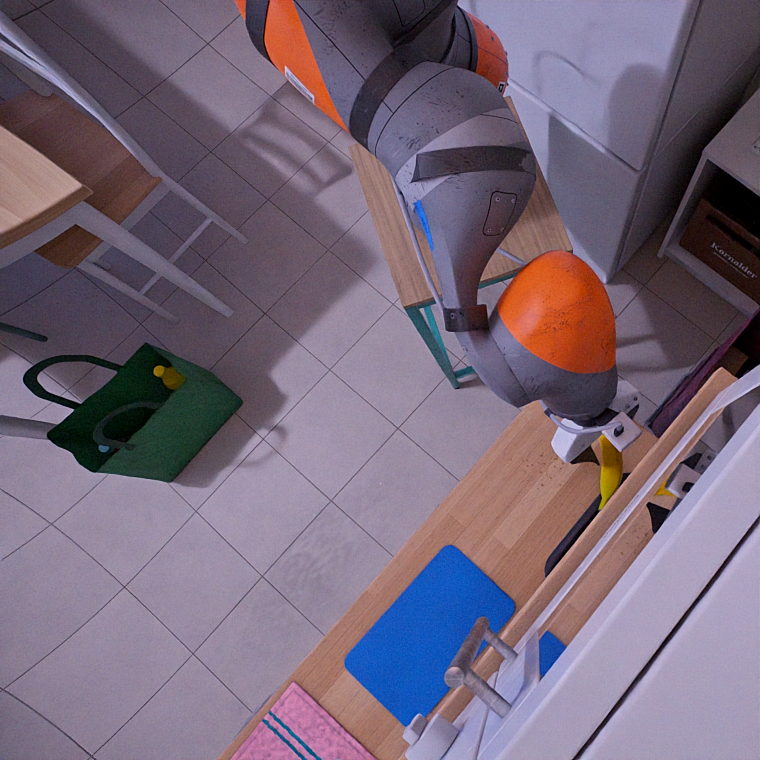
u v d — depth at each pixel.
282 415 1.932
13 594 1.816
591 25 1.078
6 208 1.251
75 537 1.847
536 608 0.533
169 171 2.109
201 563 1.834
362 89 0.486
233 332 1.988
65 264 1.546
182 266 2.035
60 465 1.892
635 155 1.310
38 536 1.848
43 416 1.924
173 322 1.977
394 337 1.989
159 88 2.173
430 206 0.521
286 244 2.054
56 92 2.152
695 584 0.280
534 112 1.450
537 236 1.237
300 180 2.105
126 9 2.222
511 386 0.567
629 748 0.263
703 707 0.267
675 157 1.544
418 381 1.959
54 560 1.833
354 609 0.946
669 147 1.420
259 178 2.106
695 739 0.264
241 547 1.845
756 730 0.265
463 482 0.988
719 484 0.289
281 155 2.125
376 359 1.973
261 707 1.014
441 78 0.492
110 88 2.165
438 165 0.496
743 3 1.124
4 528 1.853
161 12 2.228
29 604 1.809
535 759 0.264
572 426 0.726
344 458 1.905
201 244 2.052
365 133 0.514
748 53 1.415
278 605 1.811
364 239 2.060
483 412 1.940
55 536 1.848
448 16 0.589
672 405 1.556
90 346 1.973
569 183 1.613
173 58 2.197
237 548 1.845
